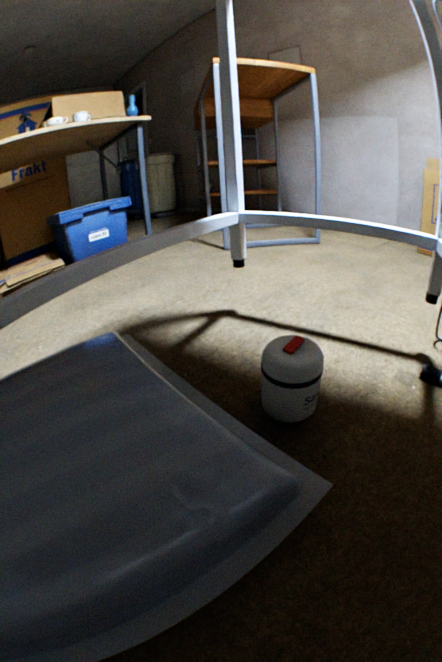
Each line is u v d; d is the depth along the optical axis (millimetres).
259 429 394
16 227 1435
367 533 237
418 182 1247
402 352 528
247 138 1979
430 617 116
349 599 171
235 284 883
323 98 1356
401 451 328
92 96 981
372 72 1000
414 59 736
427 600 137
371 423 382
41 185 1441
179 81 2091
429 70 726
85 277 302
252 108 1356
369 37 807
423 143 1083
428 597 140
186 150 2551
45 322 747
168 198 2745
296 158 1781
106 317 739
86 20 911
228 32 323
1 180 1188
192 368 526
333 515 267
